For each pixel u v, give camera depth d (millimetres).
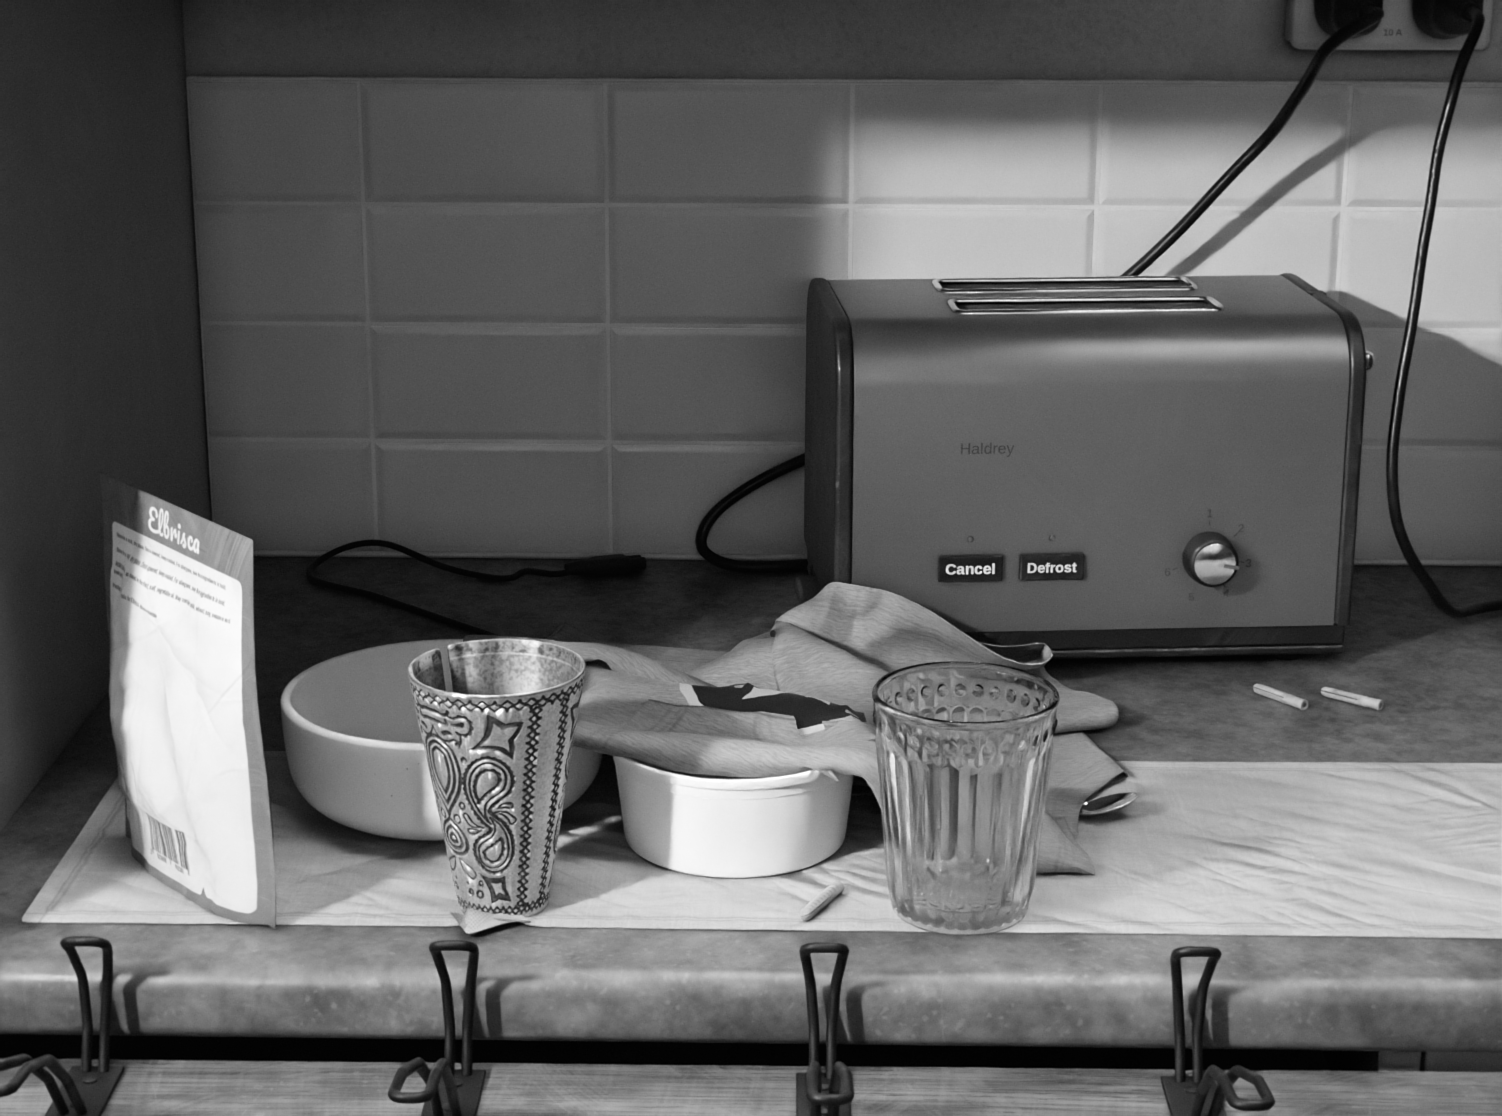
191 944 1089
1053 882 1150
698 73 1558
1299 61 1547
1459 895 1137
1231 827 1211
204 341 1605
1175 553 1412
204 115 1565
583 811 1229
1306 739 1327
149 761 1123
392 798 1162
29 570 1251
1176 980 1044
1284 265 1576
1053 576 1408
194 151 1571
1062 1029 1063
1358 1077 1059
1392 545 1625
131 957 1077
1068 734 1327
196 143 1570
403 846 1188
